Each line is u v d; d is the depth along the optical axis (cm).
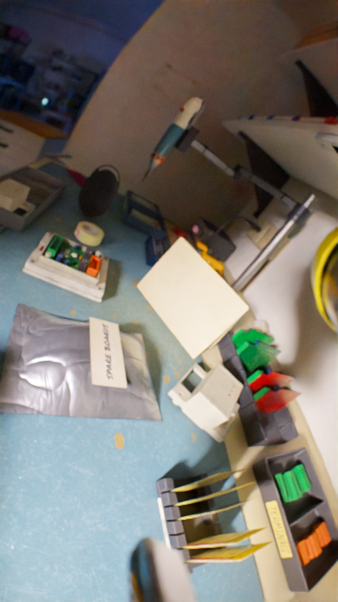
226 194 186.4
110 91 123.8
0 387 16.4
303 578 11.3
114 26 235.0
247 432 29.3
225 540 11.6
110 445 19.0
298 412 41.5
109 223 54.4
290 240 63.4
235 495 20.8
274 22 93.3
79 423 19.0
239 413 32.1
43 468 14.0
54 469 14.4
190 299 37.0
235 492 21.1
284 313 57.5
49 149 152.4
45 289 28.3
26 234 33.4
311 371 45.1
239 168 64.2
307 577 12.7
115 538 12.3
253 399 31.6
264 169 68.8
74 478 14.8
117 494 15.6
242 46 109.1
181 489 17.2
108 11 183.7
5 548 7.3
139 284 41.4
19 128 127.7
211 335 35.0
